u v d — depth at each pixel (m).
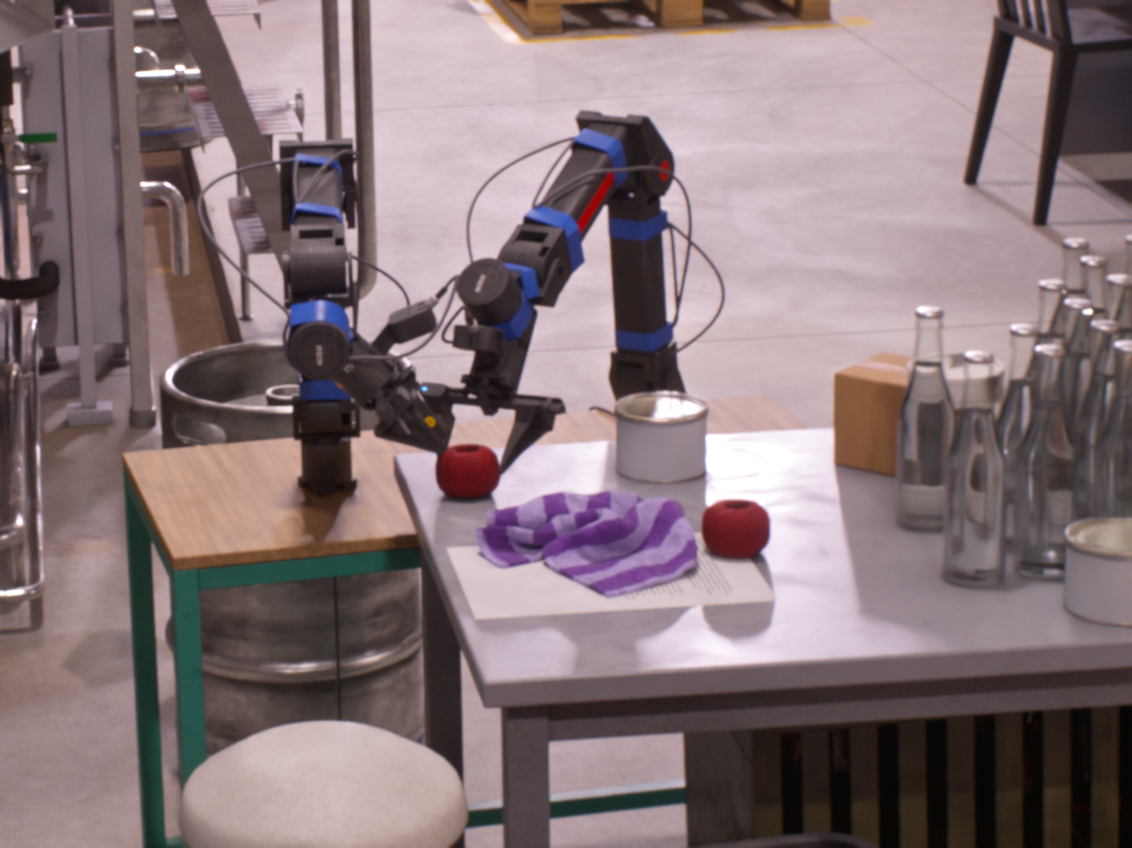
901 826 3.155
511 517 3.203
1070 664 2.914
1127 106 8.256
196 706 3.581
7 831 4.413
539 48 10.089
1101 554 2.936
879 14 10.440
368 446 3.902
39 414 6.097
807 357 6.546
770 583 3.096
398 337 3.339
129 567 3.939
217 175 8.464
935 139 8.538
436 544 3.247
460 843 3.611
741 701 2.936
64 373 6.655
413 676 4.475
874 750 3.131
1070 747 3.146
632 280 3.713
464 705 4.792
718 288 7.113
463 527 3.295
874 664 2.900
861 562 3.144
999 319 6.769
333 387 3.665
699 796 3.432
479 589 3.112
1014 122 8.709
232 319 7.216
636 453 3.413
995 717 3.132
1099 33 7.586
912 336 6.668
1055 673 2.951
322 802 2.568
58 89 6.195
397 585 4.403
